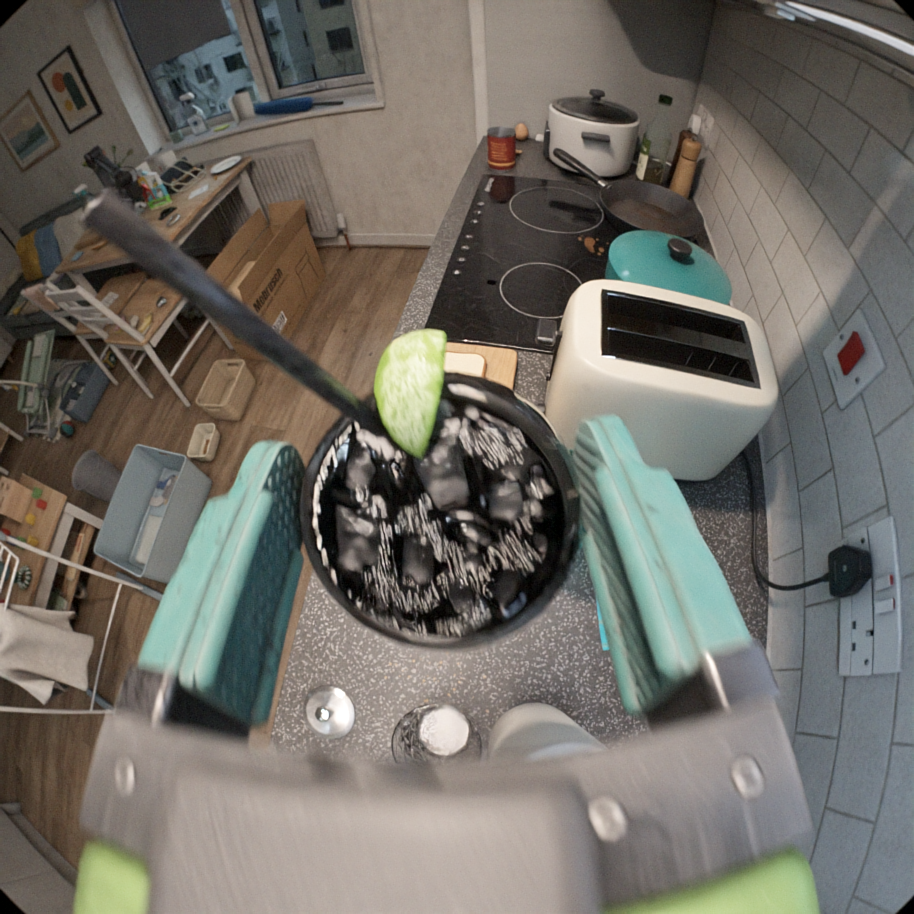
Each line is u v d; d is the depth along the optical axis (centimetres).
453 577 10.6
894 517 25.0
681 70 69.3
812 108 31.4
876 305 28.3
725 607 5.9
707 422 39.3
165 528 132.4
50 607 117.5
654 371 38.0
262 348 6.1
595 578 9.5
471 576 10.5
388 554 10.6
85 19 71.0
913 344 23.2
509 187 86.2
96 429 180.5
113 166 113.8
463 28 105.6
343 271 212.6
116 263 141.6
